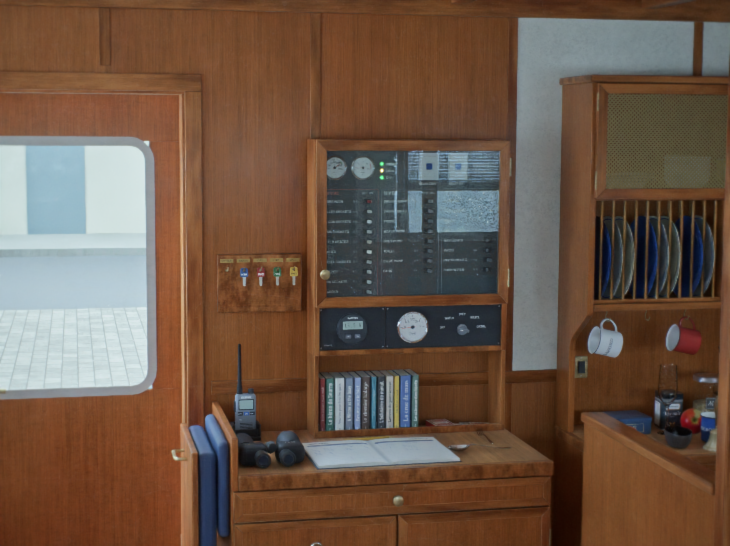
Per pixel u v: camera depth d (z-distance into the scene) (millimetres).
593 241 3973
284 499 3570
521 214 4193
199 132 3943
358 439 3955
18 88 3822
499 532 3711
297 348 4086
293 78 3997
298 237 4051
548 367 4266
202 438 3739
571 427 4172
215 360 4036
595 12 4155
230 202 3996
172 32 3908
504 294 4036
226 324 4032
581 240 4028
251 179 4002
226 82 3956
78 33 3852
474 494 3683
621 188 3969
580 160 4025
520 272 4213
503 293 4035
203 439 3727
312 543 3600
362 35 4028
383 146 3909
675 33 4239
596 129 3929
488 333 4067
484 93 4127
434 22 4070
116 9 3868
